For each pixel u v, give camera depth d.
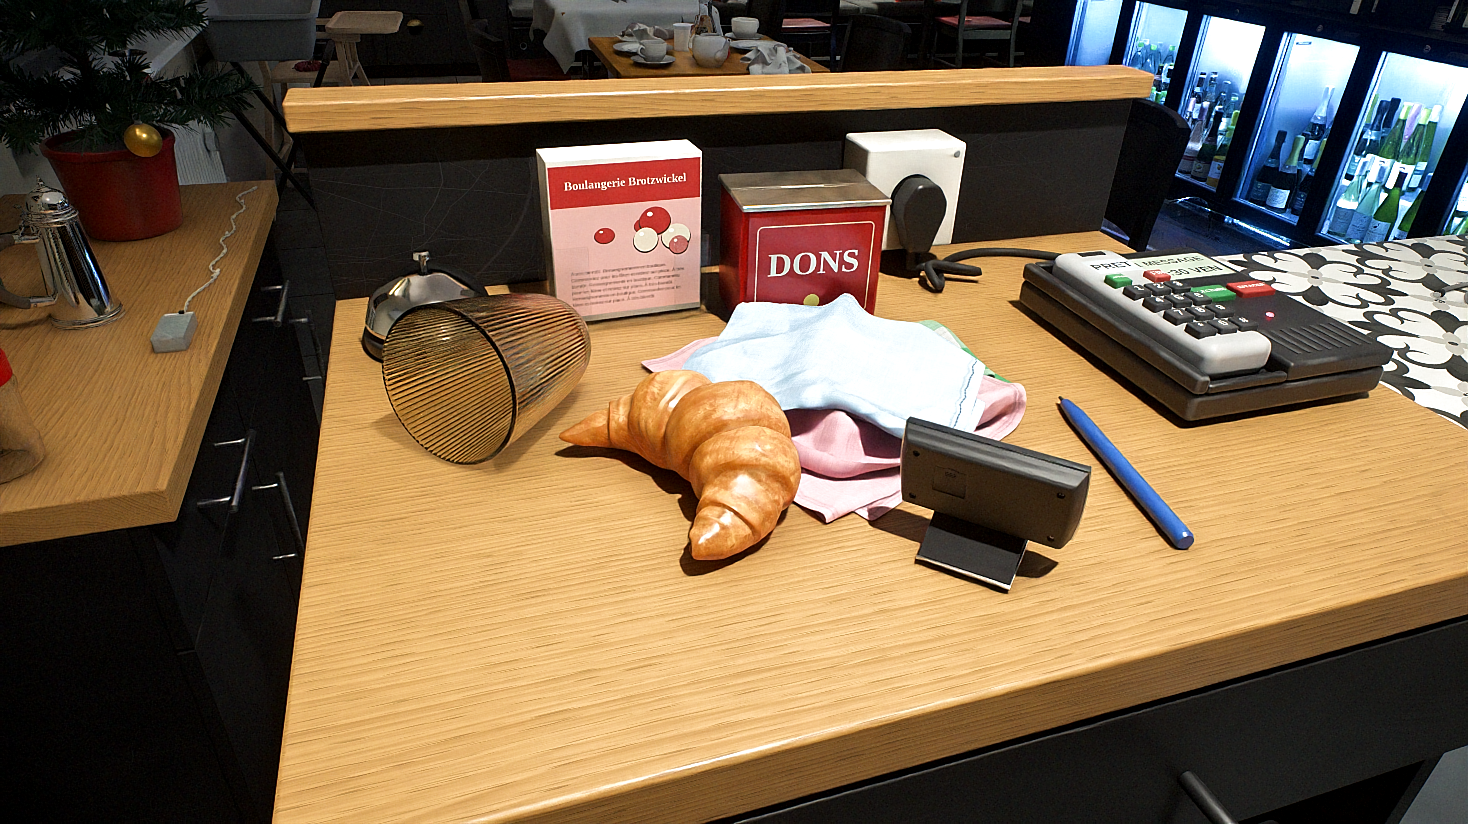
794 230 0.596
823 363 0.523
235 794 1.077
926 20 6.732
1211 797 0.432
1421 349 1.071
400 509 0.445
